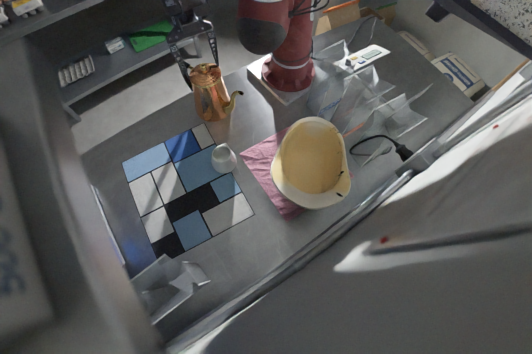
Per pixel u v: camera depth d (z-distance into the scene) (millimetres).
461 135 409
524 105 277
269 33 501
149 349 87
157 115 833
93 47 1852
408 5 1865
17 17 1110
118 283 97
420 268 124
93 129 1809
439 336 69
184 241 676
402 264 148
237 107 858
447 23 1685
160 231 683
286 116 852
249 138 812
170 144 791
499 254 82
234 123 832
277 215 719
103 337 77
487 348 53
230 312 409
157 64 2090
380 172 787
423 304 92
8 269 70
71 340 75
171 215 703
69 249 88
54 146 109
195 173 756
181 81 2019
